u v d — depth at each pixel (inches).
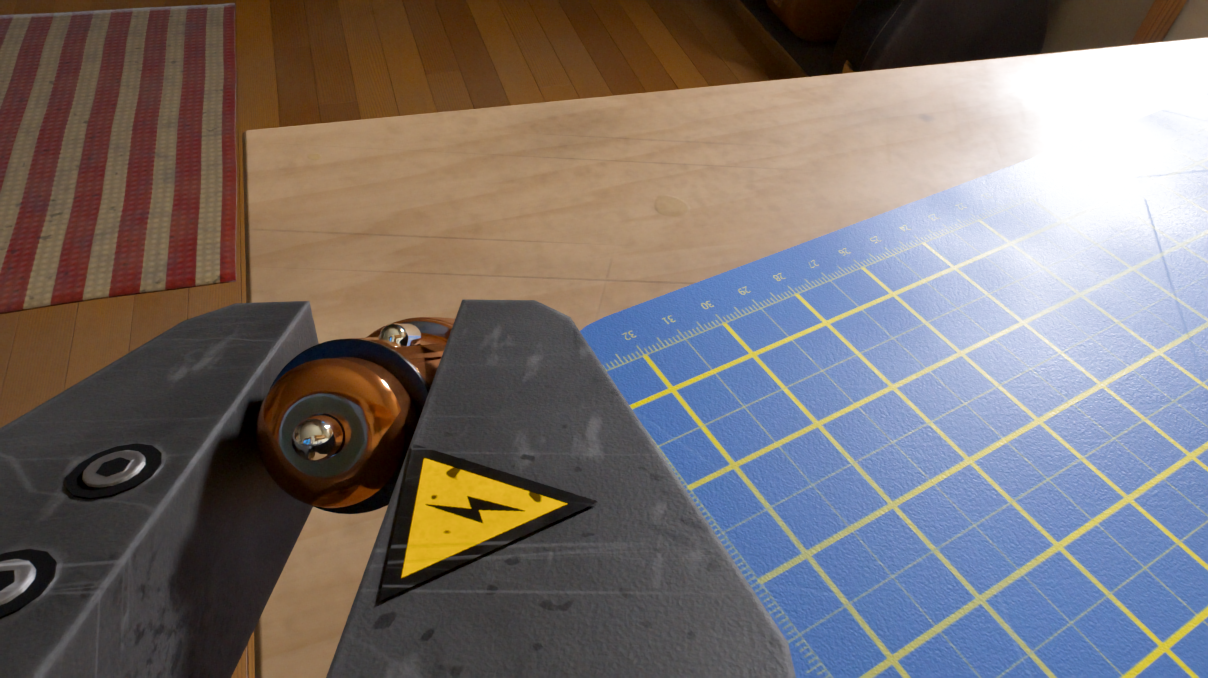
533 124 11.13
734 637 2.45
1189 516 7.37
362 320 8.37
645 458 3.20
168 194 60.98
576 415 3.46
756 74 81.15
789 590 6.56
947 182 10.94
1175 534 7.23
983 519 7.18
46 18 77.24
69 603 2.59
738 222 9.99
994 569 6.84
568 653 2.40
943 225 10.11
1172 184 11.15
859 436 7.71
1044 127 12.14
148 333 51.79
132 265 55.54
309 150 10.32
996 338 8.78
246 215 9.39
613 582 2.64
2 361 49.38
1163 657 6.43
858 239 9.78
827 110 12.00
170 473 3.15
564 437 3.32
